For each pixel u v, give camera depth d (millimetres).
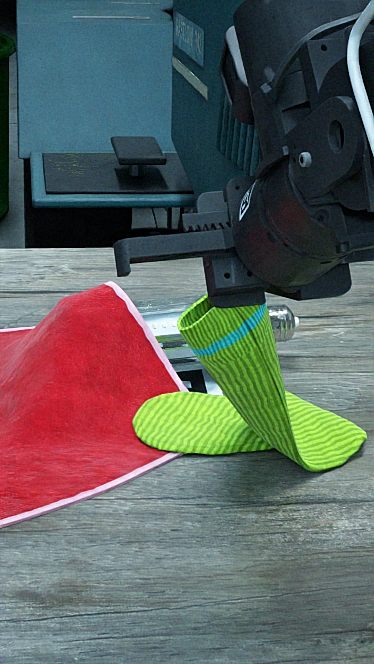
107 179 2172
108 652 720
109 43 2494
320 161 586
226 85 732
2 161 3225
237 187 734
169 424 922
